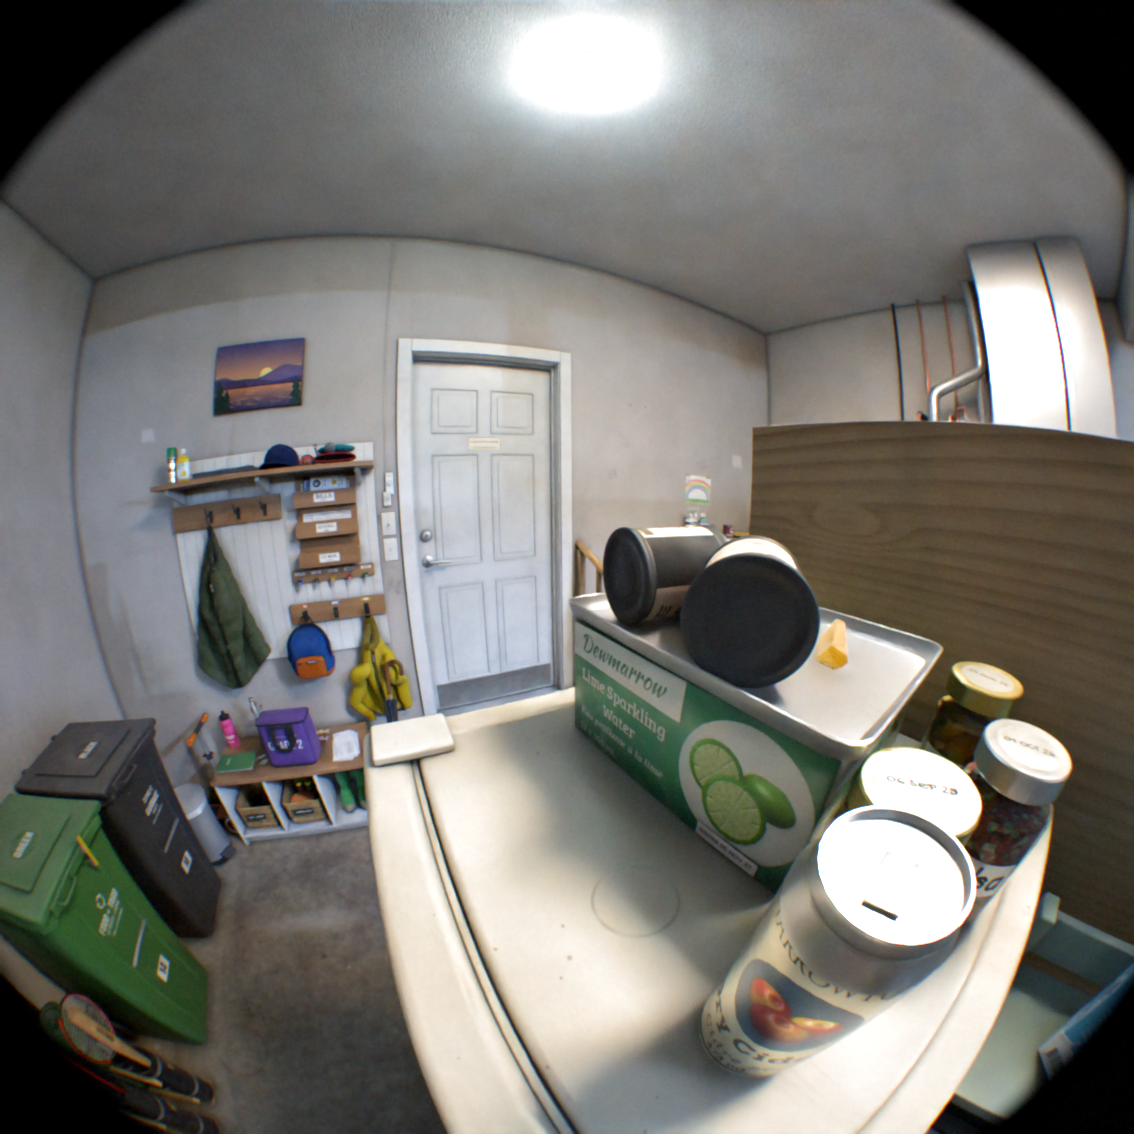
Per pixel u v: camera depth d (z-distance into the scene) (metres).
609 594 0.389
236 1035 0.428
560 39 0.424
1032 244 0.512
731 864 0.226
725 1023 0.088
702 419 2.626
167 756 1.396
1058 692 0.201
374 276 1.496
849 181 0.833
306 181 0.870
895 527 0.393
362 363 1.600
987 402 1.209
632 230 1.563
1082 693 0.171
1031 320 0.717
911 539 0.375
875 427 0.393
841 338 2.198
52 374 0.604
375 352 1.615
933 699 0.353
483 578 2.235
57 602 0.822
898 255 1.197
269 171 0.722
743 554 0.223
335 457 1.478
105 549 1.108
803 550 0.526
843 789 0.186
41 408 0.590
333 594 1.765
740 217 1.318
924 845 0.075
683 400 2.515
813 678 0.242
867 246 1.235
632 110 0.739
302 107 0.480
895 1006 0.084
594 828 0.274
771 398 2.906
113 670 1.192
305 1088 0.354
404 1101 0.434
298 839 1.504
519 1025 0.123
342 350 1.537
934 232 0.886
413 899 0.199
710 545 0.347
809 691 0.225
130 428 1.074
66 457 0.847
